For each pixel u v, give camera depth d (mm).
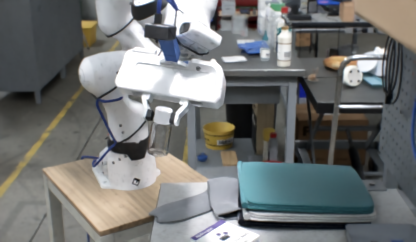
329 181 1360
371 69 2993
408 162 1218
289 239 1212
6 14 4840
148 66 1047
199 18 1048
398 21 583
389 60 1347
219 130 3694
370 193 1415
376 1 660
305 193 1293
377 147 3660
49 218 1795
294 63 2746
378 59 2460
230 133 3533
